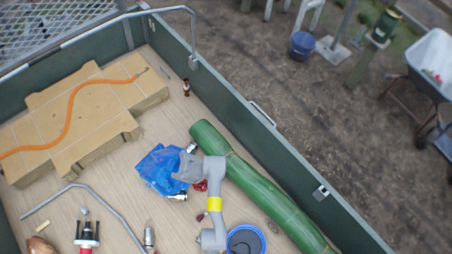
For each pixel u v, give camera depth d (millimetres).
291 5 3086
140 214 1232
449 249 1748
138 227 1199
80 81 1459
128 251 1138
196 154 1418
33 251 977
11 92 1309
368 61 2141
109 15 1438
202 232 775
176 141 1446
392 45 2925
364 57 2151
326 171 2029
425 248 1750
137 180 1316
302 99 2359
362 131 2248
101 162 1342
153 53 1755
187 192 1311
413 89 2588
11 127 1271
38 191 1221
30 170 1164
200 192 1317
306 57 2552
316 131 2204
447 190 2017
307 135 2178
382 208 1901
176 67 1621
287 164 1199
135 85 1474
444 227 1843
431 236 1802
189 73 1516
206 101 1534
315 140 2161
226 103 1354
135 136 1395
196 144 1447
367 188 1981
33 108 1340
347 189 1965
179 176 1037
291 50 2557
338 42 2819
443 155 2186
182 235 1203
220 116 1492
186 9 1071
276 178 1355
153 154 1239
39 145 1235
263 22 2857
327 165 2056
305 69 2550
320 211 1180
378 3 3328
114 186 1287
